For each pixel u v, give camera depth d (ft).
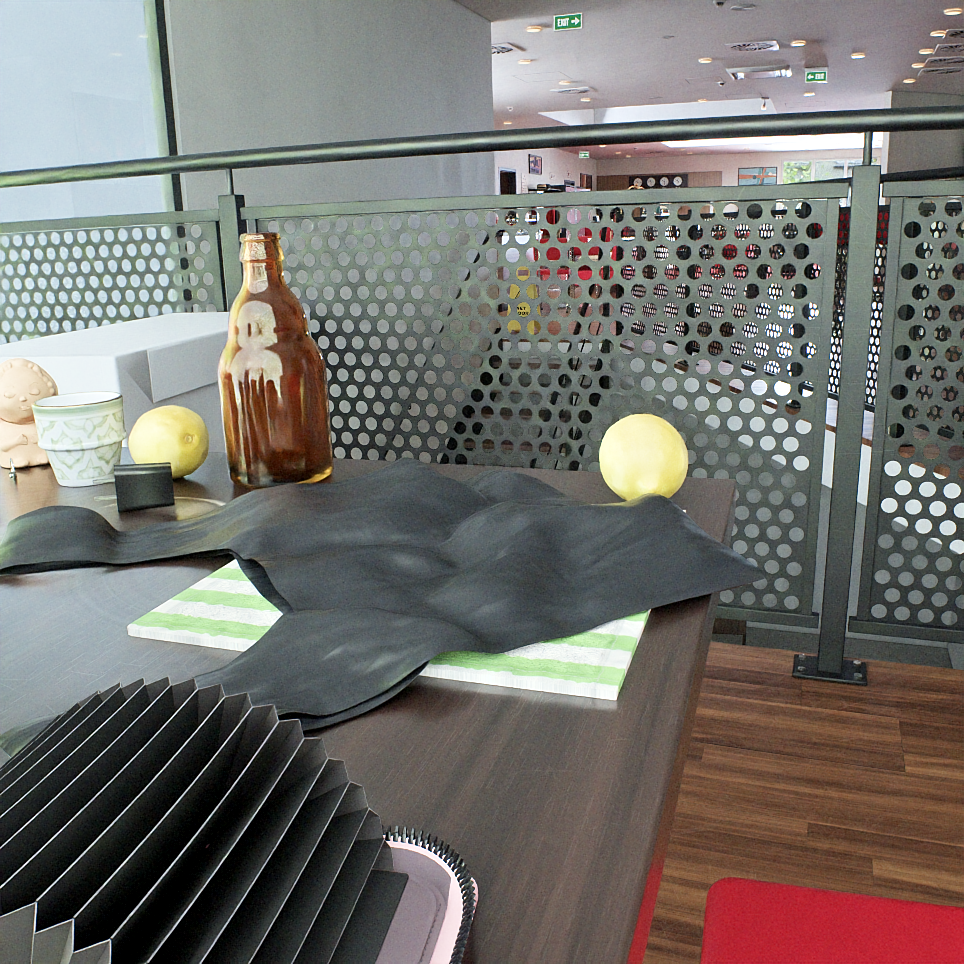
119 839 0.698
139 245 7.423
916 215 5.431
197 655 1.391
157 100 12.891
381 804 1.013
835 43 30.487
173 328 5.849
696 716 5.835
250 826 0.863
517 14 23.670
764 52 32.048
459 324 23.807
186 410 2.370
